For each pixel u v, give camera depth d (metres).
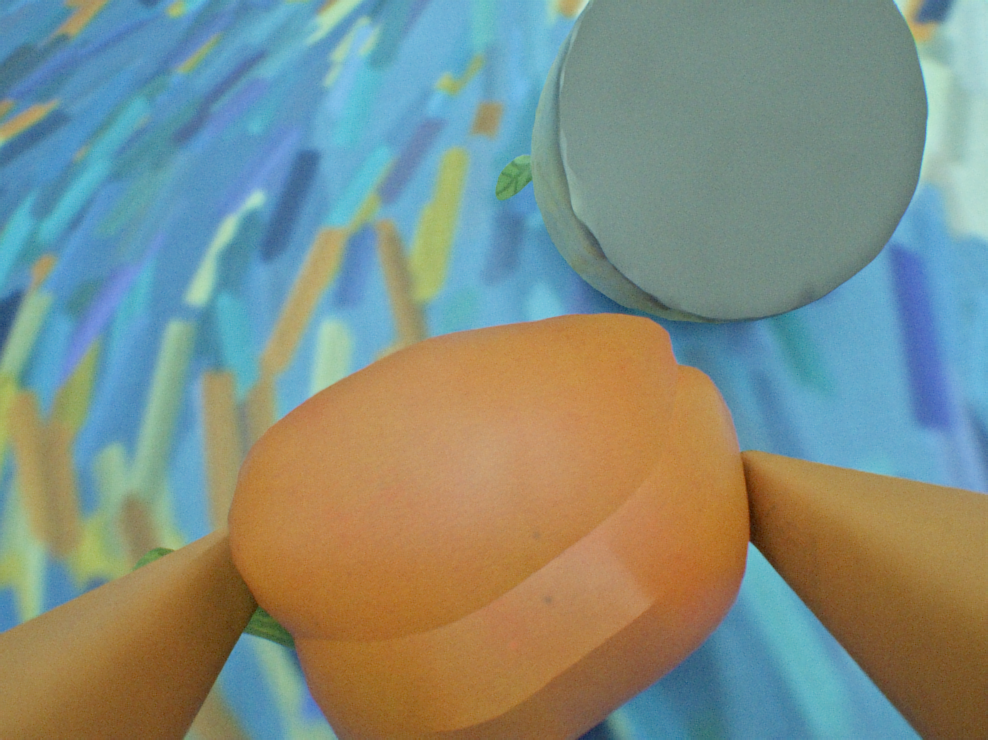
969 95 0.195
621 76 0.123
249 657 0.149
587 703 0.086
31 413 0.182
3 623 0.159
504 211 0.195
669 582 0.085
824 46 0.130
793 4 0.128
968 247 0.174
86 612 0.080
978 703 0.058
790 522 0.091
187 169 0.215
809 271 0.134
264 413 0.175
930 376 0.161
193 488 0.168
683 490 0.089
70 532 0.167
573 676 0.084
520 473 0.085
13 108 0.236
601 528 0.087
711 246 0.129
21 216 0.214
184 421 0.177
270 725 0.143
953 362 0.162
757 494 0.101
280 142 0.216
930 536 0.067
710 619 0.089
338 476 0.088
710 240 0.129
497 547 0.085
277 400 0.176
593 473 0.087
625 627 0.084
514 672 0.083
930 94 0.197
